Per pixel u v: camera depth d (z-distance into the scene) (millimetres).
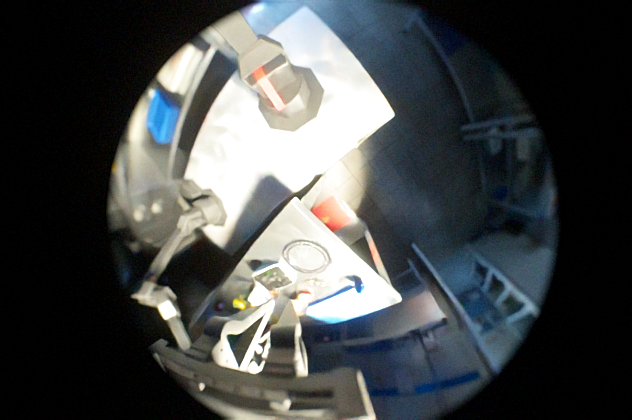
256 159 339
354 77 226
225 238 510
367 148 948
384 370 998
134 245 465
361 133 303
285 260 341
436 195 1113
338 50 186
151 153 429
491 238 1130
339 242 330
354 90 245
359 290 329
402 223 1293
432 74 565
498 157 660
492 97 423
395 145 918
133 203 328
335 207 939
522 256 669
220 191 390
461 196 1093
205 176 357
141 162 376
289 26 141
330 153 334
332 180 1095
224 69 451
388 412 548
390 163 998
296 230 290
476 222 1248
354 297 419
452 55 352
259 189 388
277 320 685
